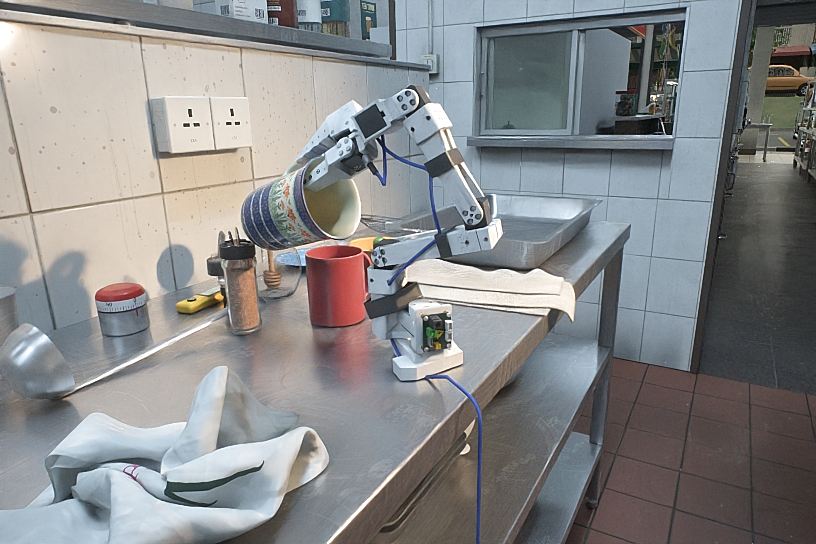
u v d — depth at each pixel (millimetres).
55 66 743
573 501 1353
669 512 1628
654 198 2374
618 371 2502
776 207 6430
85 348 715
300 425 530
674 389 2336
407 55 2762
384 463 470
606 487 1739
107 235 835
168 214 923
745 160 11977
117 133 829
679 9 2192
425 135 572
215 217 1008
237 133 980
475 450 1050
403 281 663
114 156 829
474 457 1029
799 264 4125
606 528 1570
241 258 710
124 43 820
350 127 605
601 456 1587
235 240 736
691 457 1880
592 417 1568
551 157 2543
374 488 439
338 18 1507
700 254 2342
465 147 2737
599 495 1706
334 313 761
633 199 2416
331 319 763
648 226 2414
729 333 2898
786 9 10459
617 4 2253
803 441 1959
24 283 744
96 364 668
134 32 827
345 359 670
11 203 718
